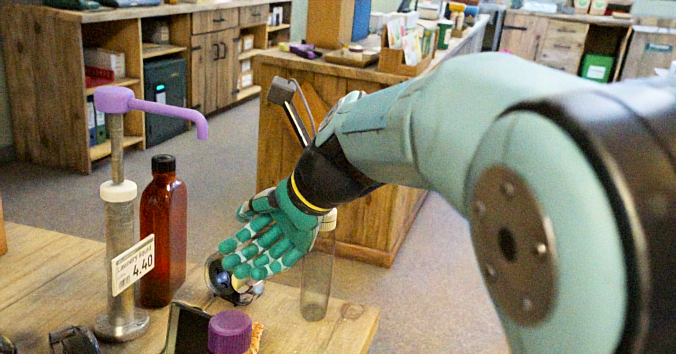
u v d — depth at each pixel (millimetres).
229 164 3980
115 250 767
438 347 2357
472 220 248
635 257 177
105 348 784
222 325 566
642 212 176
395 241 3000
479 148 242
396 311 2555
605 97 206
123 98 699
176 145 4220
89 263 968
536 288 207
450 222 3471
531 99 216
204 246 2913
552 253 194
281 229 735
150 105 697
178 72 4272
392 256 2902
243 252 742
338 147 563
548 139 197
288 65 2702
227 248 730
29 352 768
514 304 225
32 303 861
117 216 750
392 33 2643
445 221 3477
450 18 3977
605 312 184
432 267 2947
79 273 939
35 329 809
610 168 181
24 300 866
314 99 2708
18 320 824
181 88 4348
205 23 4450
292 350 811
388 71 2609
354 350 824
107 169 3690
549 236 194
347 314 901
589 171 185
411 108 344
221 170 3865
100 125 3774
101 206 3213
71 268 950
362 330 868
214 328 559
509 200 215
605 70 6933
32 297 873
